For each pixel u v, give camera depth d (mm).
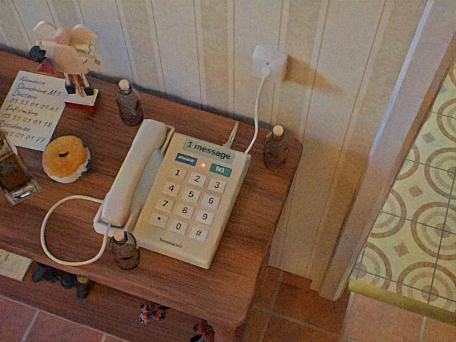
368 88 968
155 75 1138
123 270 979
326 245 1506
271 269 1743
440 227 1882
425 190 1940
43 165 1036
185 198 988
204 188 997
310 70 978
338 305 1769
